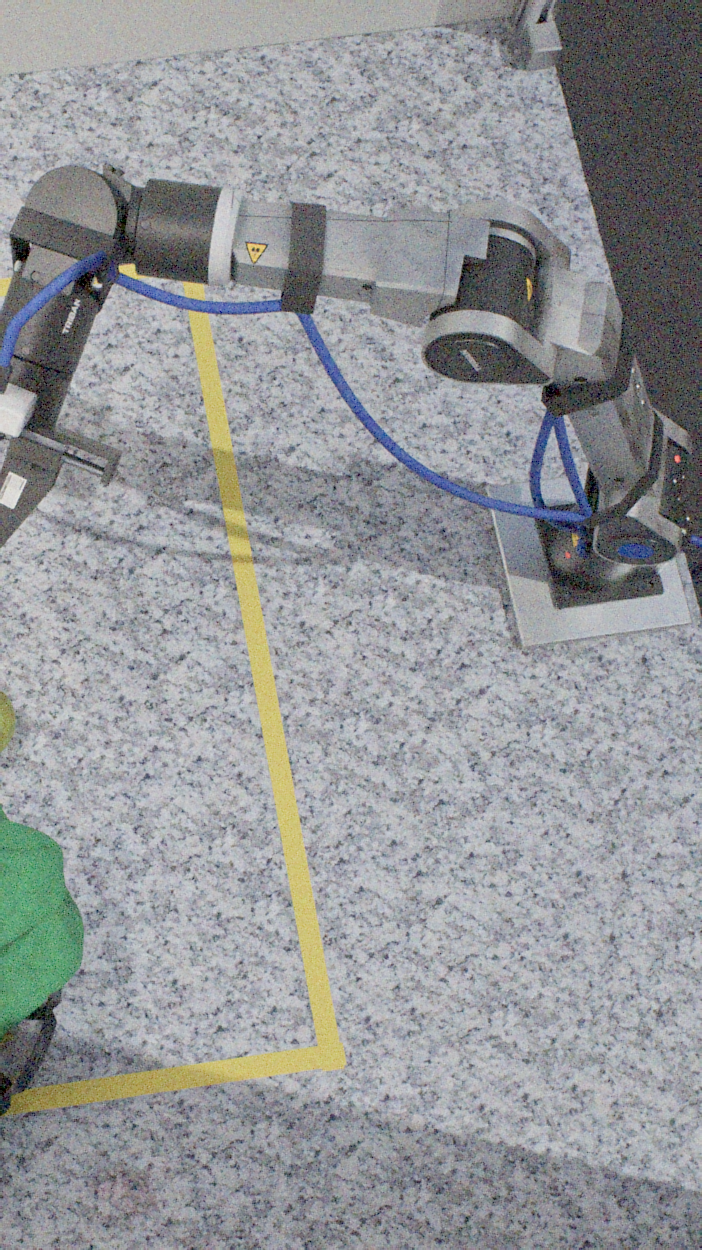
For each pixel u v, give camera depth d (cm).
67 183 88.9
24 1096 113.0
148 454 127.0
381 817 119.2
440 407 128.6
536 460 101.1
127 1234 110.6
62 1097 113.1
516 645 123.1
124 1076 113.6
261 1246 110.6
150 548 124.8
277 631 123.1
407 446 127.6
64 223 88.8
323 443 127.6
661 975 116.3
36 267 90.5
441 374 93.1
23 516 97.6
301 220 89.5
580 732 121.3
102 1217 110.9
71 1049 114.0
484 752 120.7
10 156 134.4
